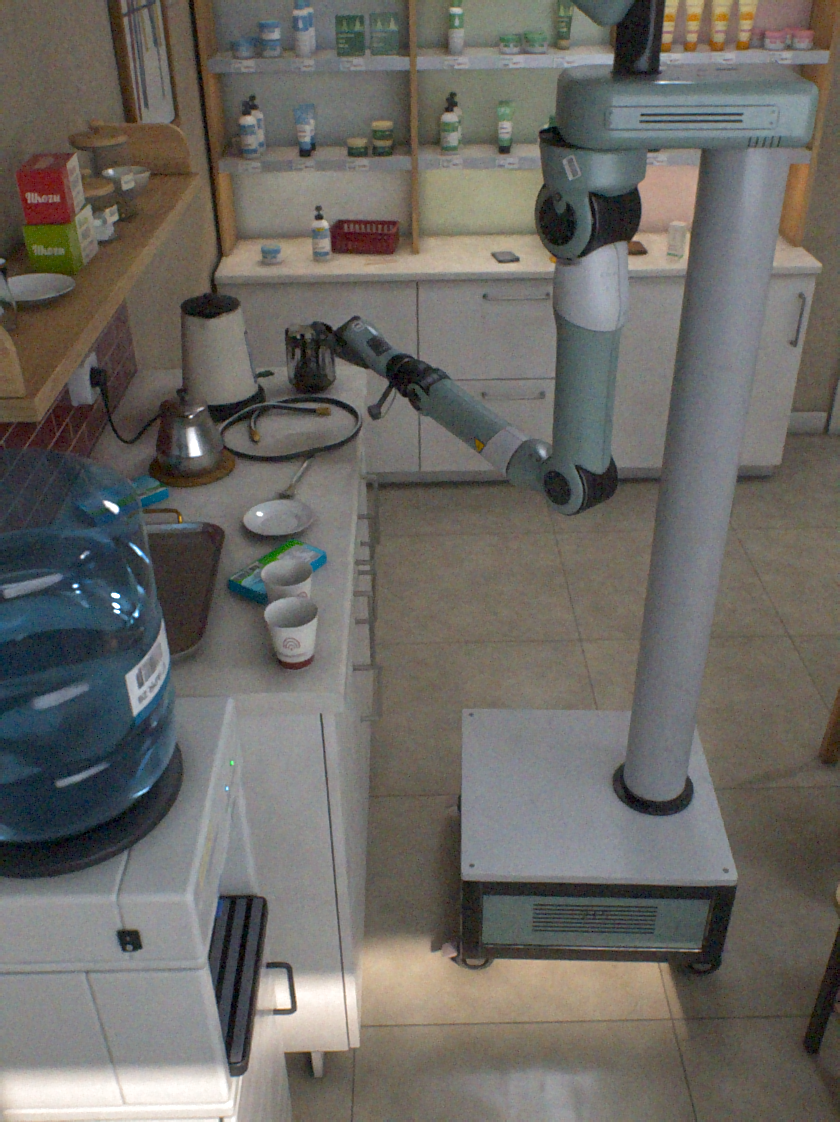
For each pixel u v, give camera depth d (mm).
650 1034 1959
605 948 1997
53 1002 1106
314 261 3410
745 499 3677
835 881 2256
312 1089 1876
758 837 2364
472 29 3314
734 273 1465
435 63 3163
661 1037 1954
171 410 1870
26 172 1488
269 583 1528
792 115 1316
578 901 1933
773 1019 1982
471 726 2235
